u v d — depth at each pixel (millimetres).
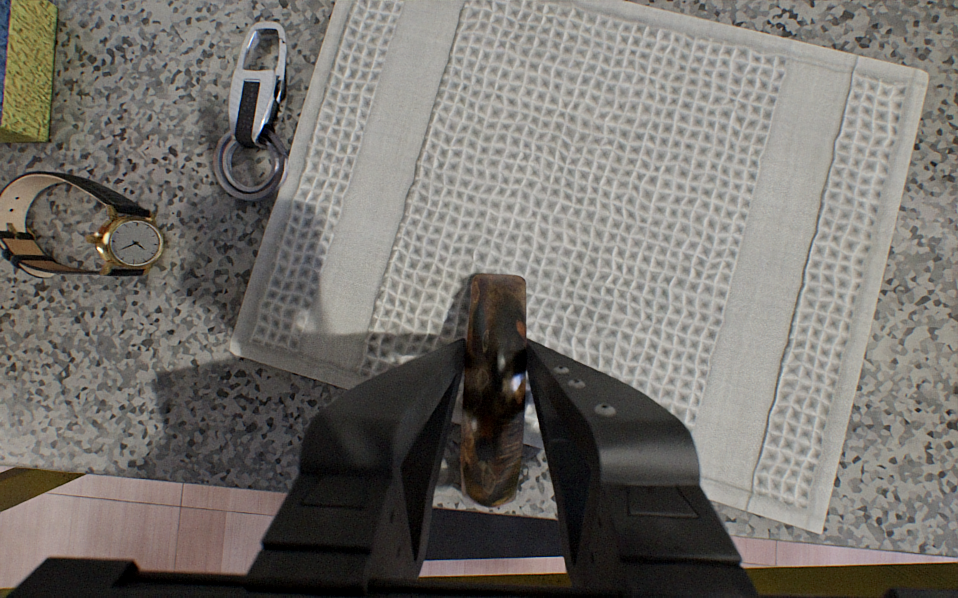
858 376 142
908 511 141
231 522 1035
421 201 154
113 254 141
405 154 155
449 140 155
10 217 157
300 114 161
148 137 164
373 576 56
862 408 144
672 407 145
